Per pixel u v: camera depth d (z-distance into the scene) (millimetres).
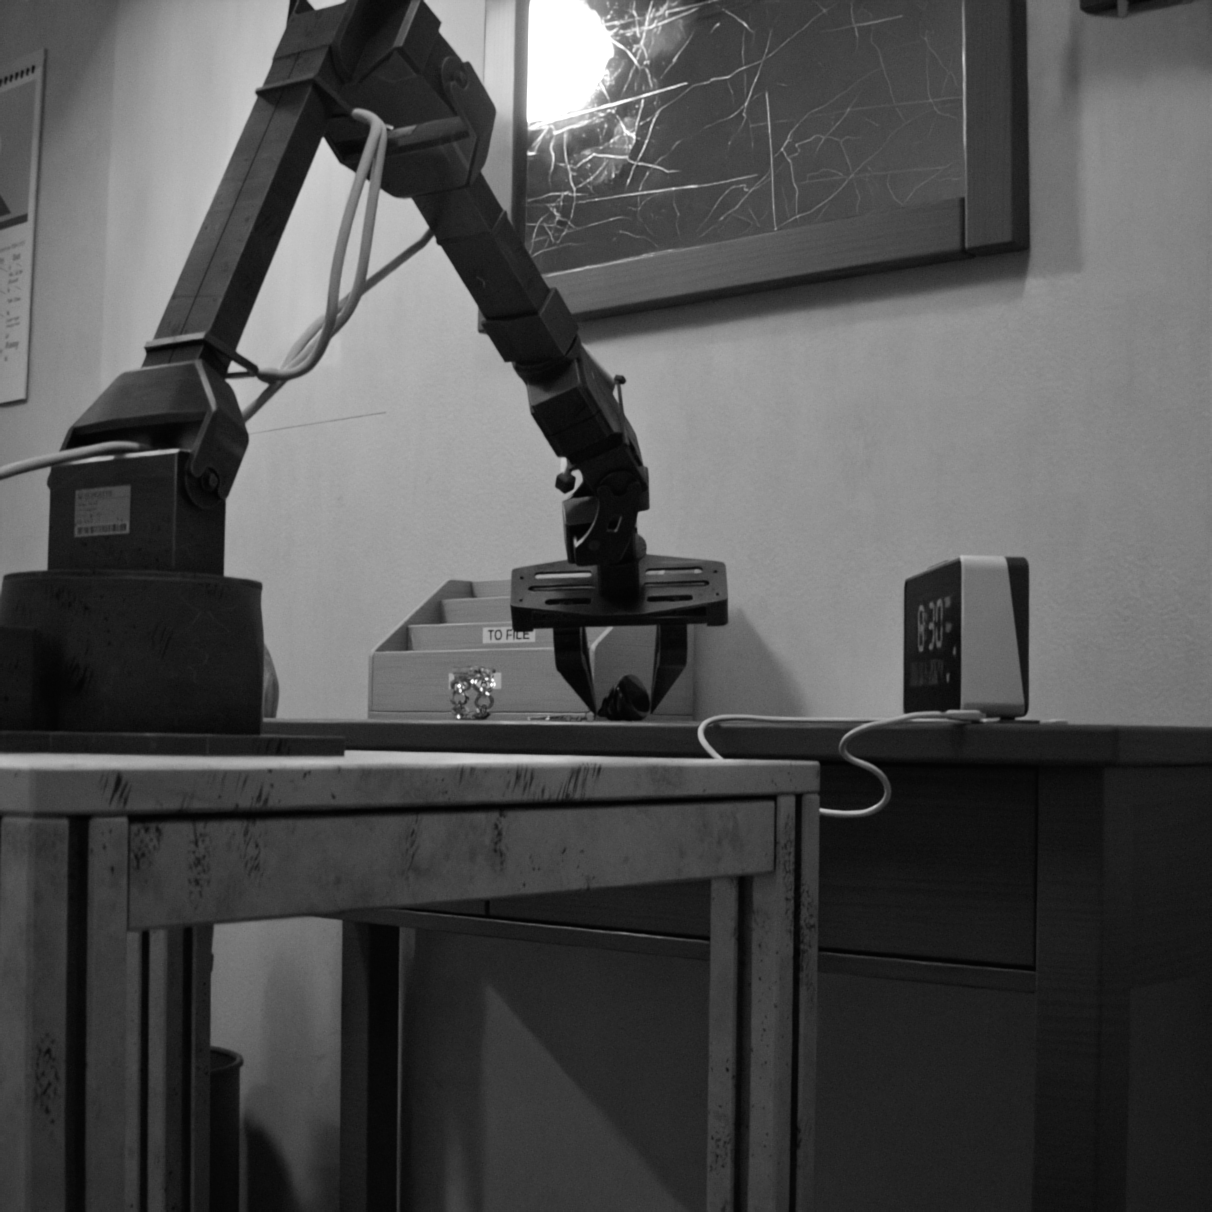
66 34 2312
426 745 1332
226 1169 1854
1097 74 1416
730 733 1164
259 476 2022
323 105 1009
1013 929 1056
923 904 1094
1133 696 1377
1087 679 1402
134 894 616
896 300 1523
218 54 2108
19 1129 579
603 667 1519
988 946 1065
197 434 916
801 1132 950
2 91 2392
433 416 1856
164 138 2165
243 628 895
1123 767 1041
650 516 1676
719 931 954
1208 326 1352
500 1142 1756
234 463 909
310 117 1000
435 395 1856
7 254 2357
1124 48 1402
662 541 1666
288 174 986
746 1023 950
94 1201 596
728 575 1619
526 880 780
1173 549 1362
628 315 1703
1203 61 1361
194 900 637
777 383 1595
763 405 1603
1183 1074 1337
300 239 1998
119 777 610
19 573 877
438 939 1819
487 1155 1766
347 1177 1794
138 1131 1199
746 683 1601
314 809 729
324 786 685
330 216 1969
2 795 590
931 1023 1472
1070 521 1416
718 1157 947
